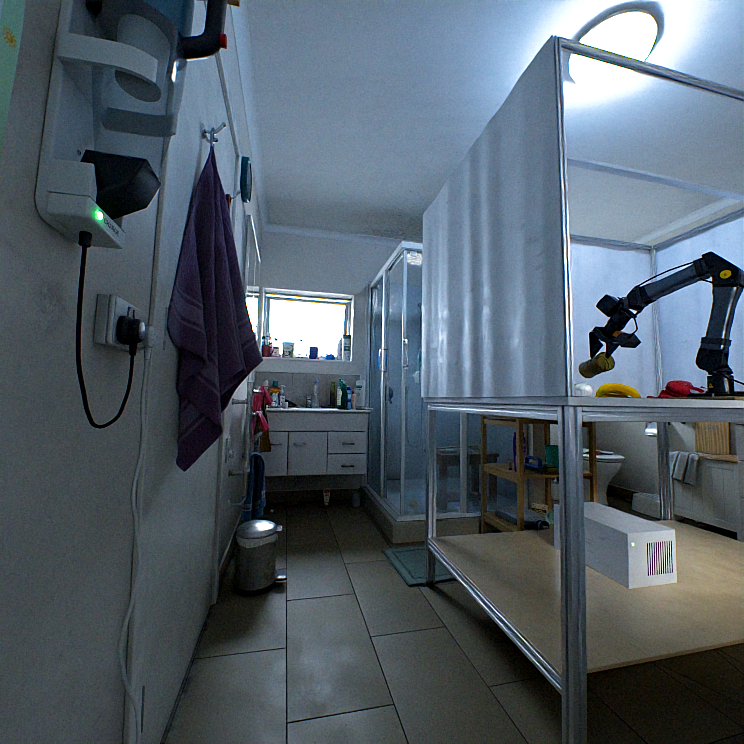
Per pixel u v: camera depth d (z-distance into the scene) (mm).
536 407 960
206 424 930
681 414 929
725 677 1107
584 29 1412
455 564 1396
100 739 553
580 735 793
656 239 3071
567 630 827
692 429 2738
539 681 1095
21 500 373
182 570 1022
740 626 1008
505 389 1081
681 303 1984
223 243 997
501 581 1267
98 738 546
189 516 1081
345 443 2630
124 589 632
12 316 352
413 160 2240
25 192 361
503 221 1122
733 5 1295
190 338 906
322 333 3428
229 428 1770
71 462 462
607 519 1388
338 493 3081
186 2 455
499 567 1375
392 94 1752
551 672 861
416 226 3096
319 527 2411
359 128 1981
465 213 1381
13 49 328
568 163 1424
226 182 1447
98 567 538
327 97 1777
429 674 1120
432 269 1705
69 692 467
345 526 2441
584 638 808
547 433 2400
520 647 981
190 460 908
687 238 1968
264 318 3185
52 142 380
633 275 2118
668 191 2484
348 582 1688
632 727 933
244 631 1311
